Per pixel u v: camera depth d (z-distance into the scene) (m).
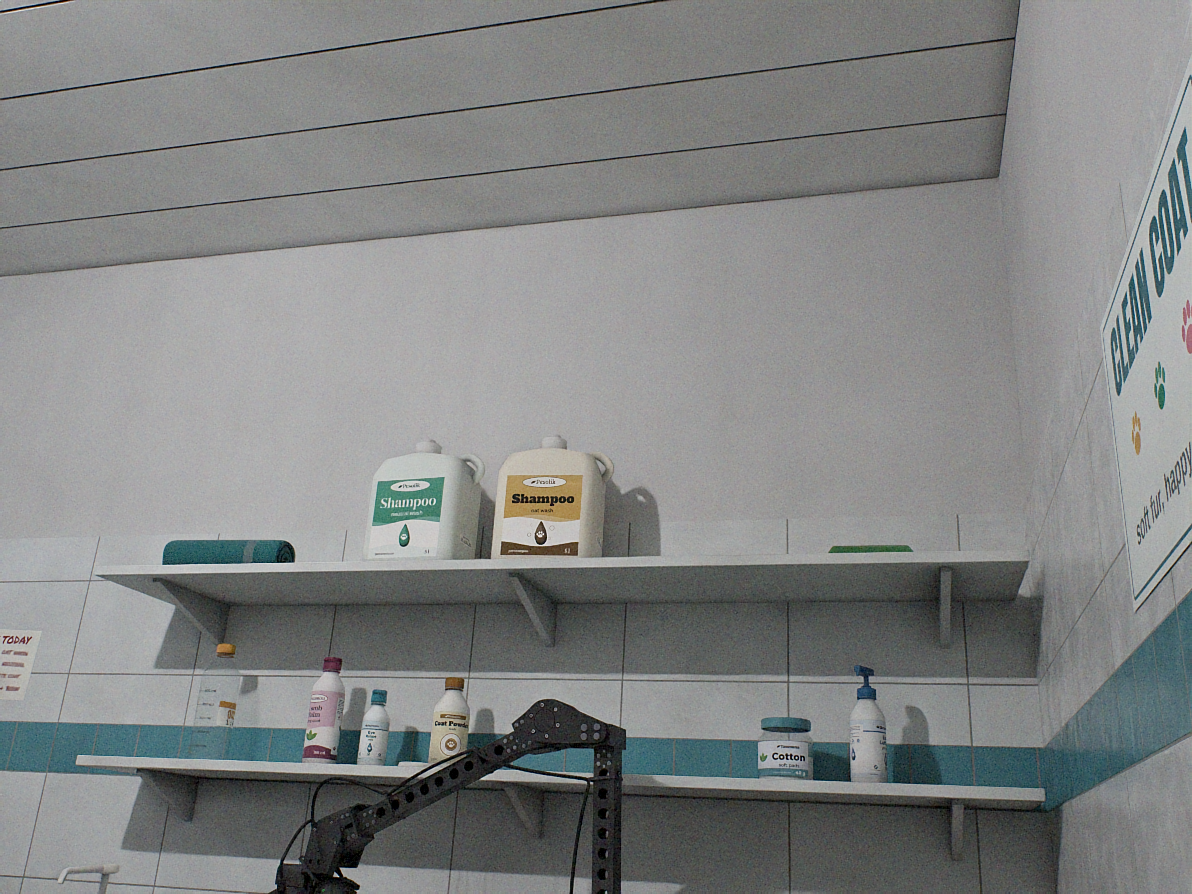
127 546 2.394
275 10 1.858
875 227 2.218
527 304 2.365
